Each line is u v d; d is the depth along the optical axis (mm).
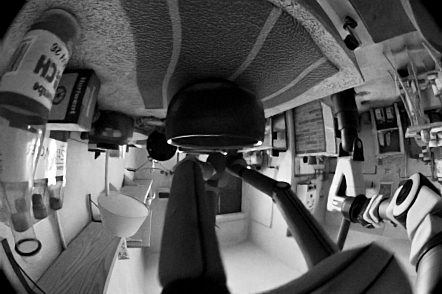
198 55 118
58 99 82
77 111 98
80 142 451
